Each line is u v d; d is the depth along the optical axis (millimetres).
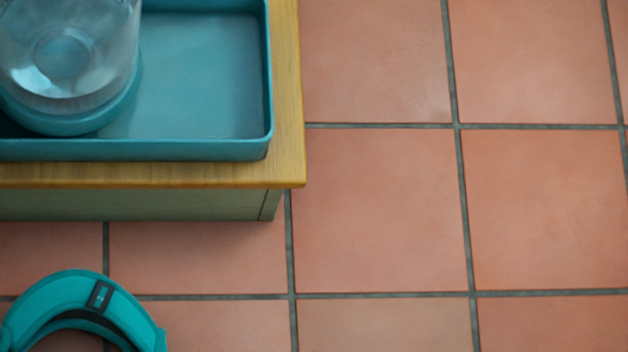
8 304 1566
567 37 1778
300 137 1540
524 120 1729
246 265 1619
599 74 1765
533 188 1699
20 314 1480
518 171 1704
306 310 1609
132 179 1499
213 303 1598
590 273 1670
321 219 1650
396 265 1642
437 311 1629
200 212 1602
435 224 1666
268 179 1519
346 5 1752
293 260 1629
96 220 1610
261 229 1636
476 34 1762
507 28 1771
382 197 1669
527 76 1751
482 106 1728
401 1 1764
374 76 1723
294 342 1596
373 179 1676
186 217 1615
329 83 1712
